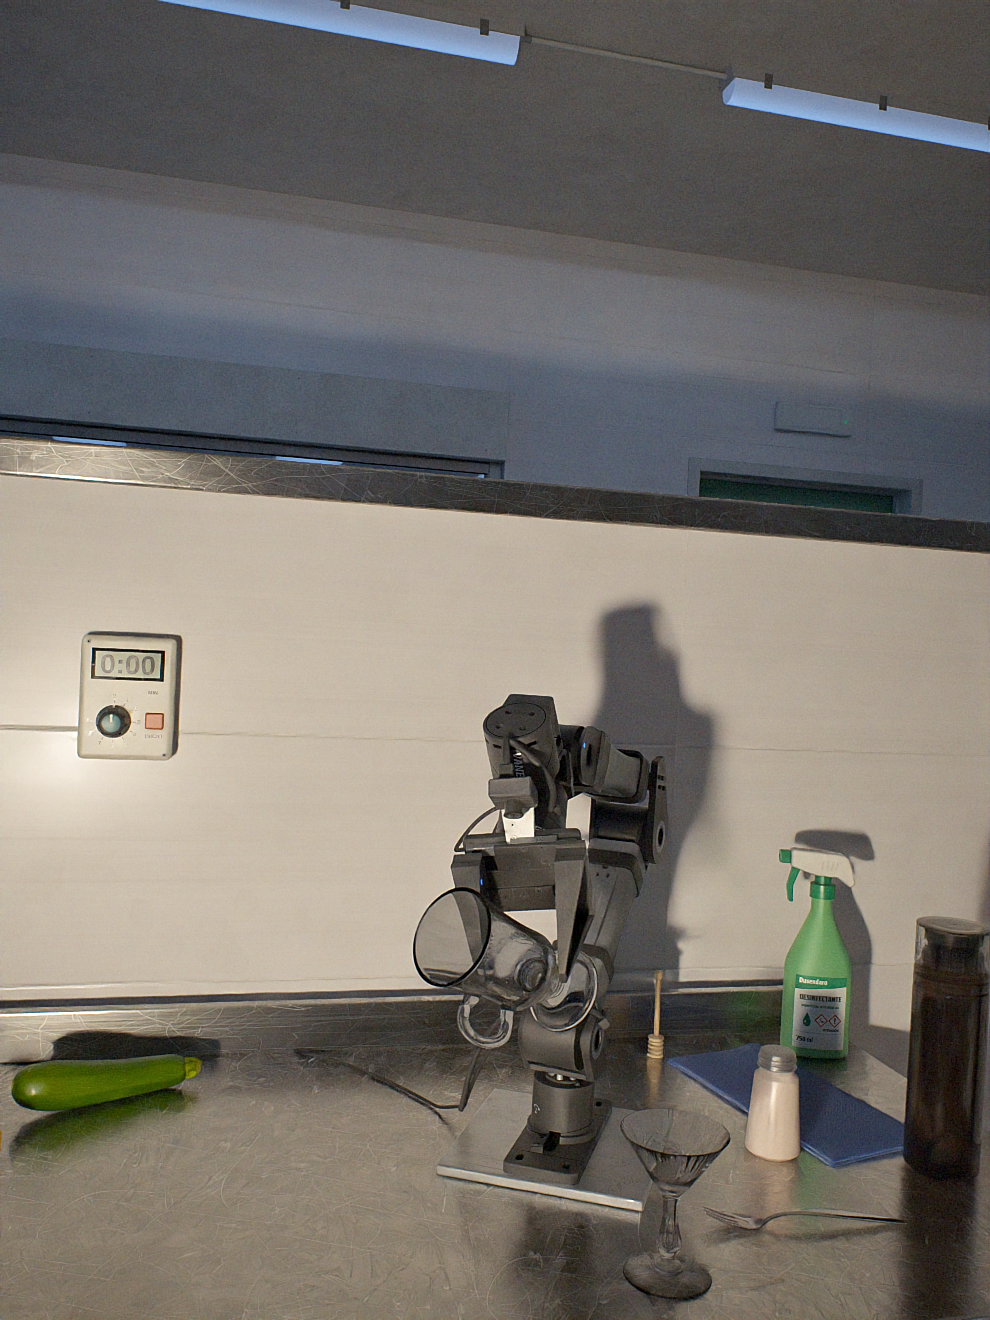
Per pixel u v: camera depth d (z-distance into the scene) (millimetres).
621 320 4214
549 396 4155
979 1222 1059
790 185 3618
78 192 3732
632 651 1561
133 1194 1031
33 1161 1084
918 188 3592
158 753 1374
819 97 2947
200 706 1420
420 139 3421
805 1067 1437
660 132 3294
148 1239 957
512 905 985
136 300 3788
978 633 1697
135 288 3786
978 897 1712
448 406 4027
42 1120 1174
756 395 4360
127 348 3786
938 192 3615
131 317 3786
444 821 1503
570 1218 1028
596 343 4193
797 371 4399
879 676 1658
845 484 4466
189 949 1426
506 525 1511
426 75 3030
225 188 3847
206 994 1433
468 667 1504
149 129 3446
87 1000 1398
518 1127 1191
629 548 1555
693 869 1594
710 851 1600
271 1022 1392
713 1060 1431
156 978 1418
